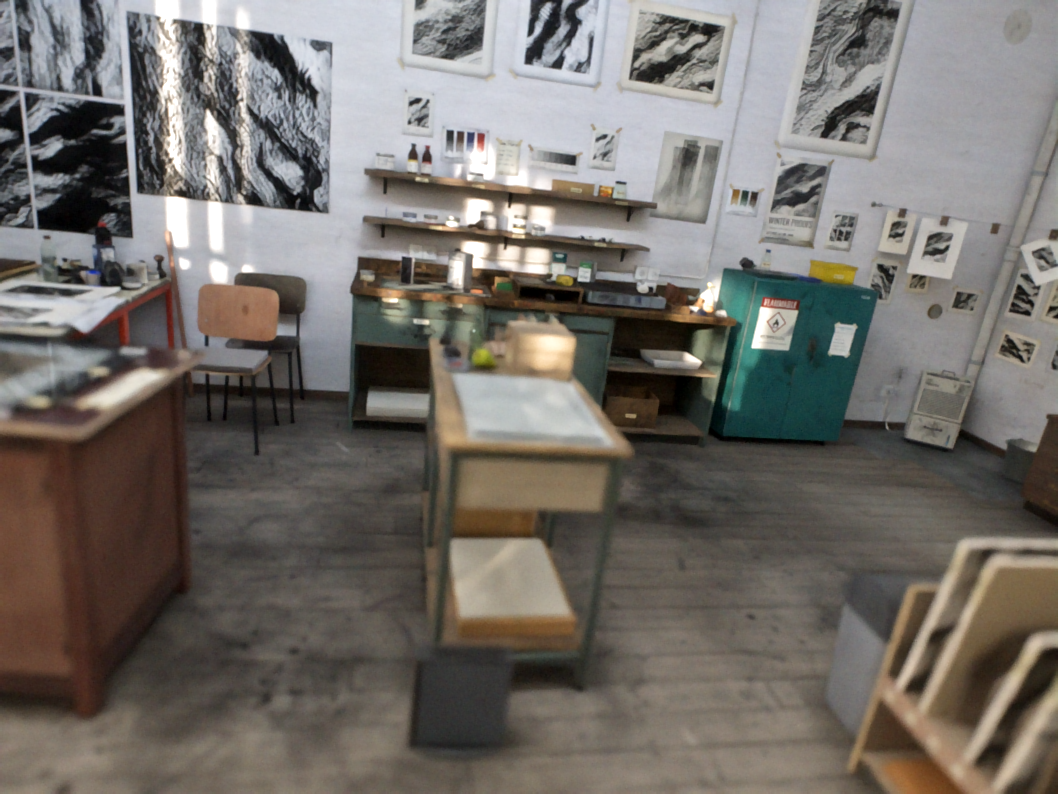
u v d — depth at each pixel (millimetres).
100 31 3785
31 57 3770
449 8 4037
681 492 3900
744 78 4443
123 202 4083
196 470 3463
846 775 2071
